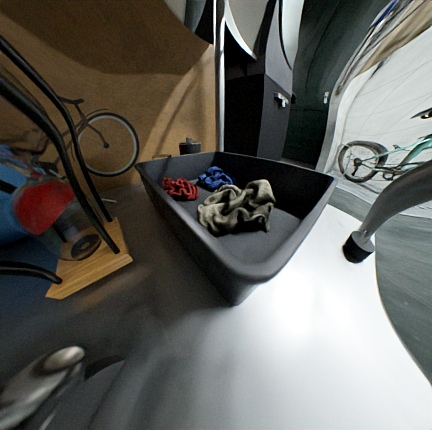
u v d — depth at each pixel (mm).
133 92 293
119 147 363
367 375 59
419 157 779
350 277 115
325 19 878
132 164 415
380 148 732
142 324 94
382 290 221
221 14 236
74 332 74
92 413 51
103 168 364
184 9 1226
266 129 770
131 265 149
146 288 126
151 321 98
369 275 108
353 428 51
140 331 89
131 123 346
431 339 174
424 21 517
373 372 60
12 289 103
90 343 69
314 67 968
